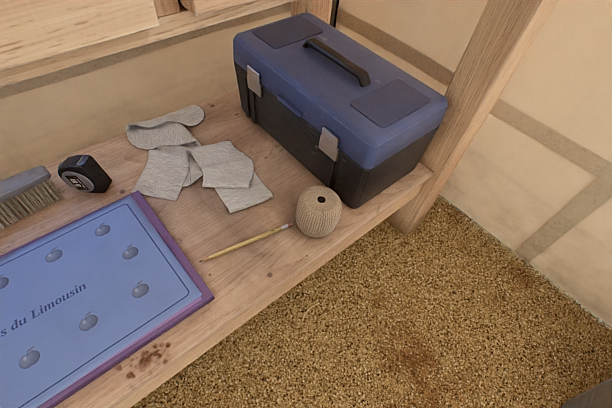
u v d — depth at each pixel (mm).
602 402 580
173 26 192
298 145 695
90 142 897
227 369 712
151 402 668
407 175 732
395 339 770
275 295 620
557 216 791
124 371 477
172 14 188
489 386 725
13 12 135
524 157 784
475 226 971
